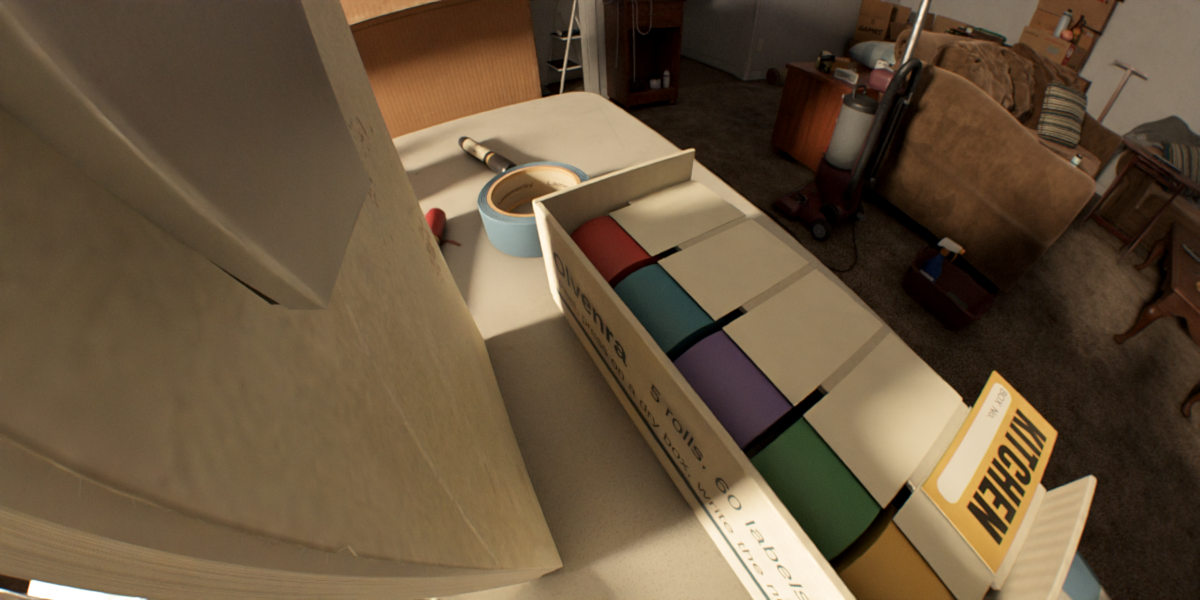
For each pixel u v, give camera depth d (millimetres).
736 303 166
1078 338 866
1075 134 1109
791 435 119
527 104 550
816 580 76
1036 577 58
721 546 139
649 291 174
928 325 1027
